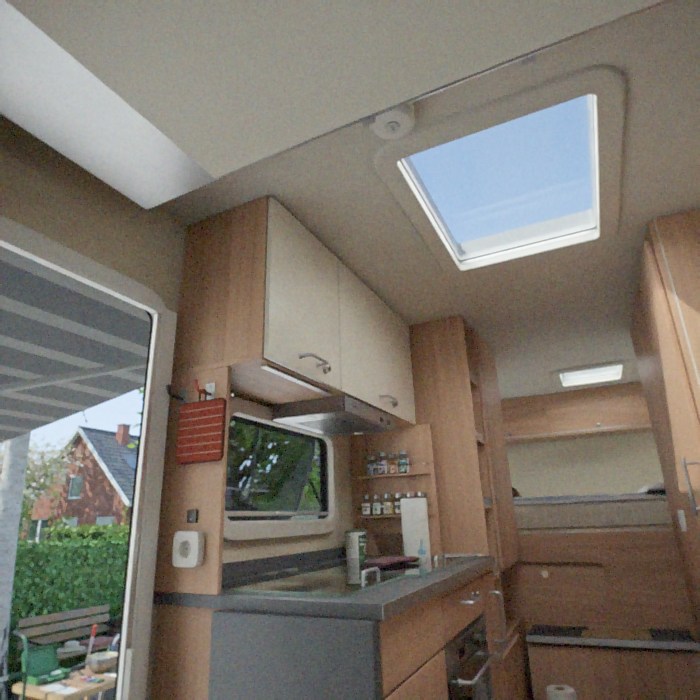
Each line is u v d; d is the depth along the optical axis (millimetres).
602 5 696
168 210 1451
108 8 681
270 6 689
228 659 1005
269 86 821
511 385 3556
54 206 1120
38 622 5716
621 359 3025
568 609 2390
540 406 3820
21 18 699
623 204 1483
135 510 1145
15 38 728
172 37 729
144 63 769
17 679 5606
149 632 1106
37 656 3732
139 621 1088
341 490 2147
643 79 1044
